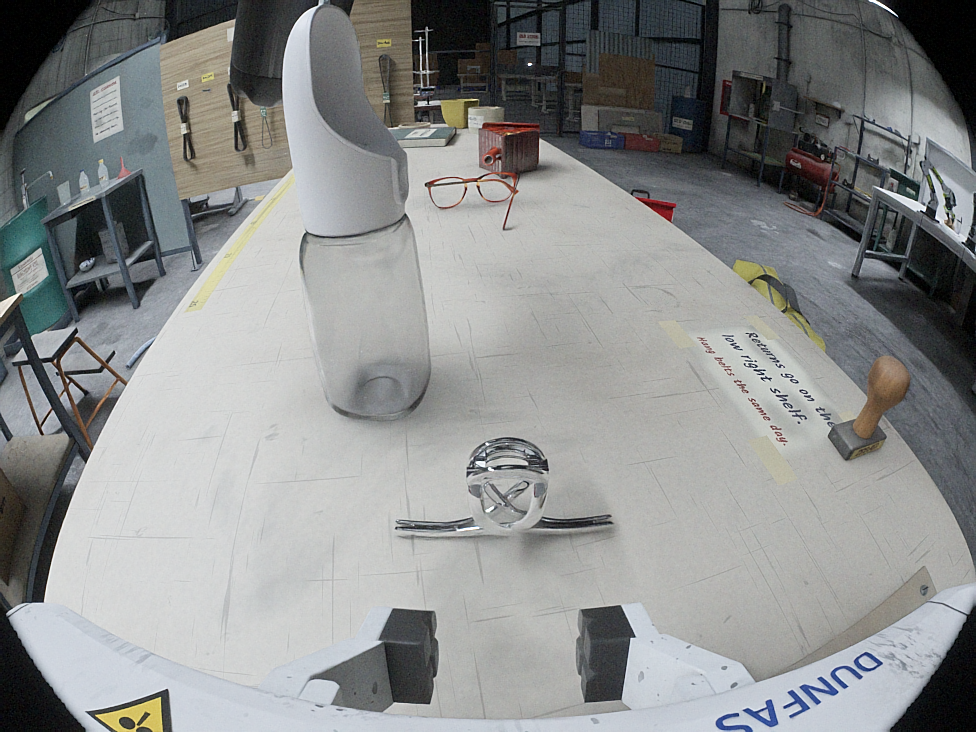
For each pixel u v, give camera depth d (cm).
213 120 221.3
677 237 54.8
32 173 186.7
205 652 15.7
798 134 434.9
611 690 8.0
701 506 23.0
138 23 305.8
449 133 106.3
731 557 20.2
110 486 22.8
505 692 15.7
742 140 547.9
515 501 23.8
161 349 35.3
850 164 365.2
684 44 606.7
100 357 142.8
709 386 31.1
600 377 32.1
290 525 22.1
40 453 105.8
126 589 17.3
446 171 80.3
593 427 28.1
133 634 15.4
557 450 26.7
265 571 19.8
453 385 31.4
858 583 17.4
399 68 229.5
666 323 37.7
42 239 189.2
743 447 26.3
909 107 240.8
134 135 210.2
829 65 335.7
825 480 23.5
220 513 22.3
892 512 20.5
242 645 16.4
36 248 184.9
